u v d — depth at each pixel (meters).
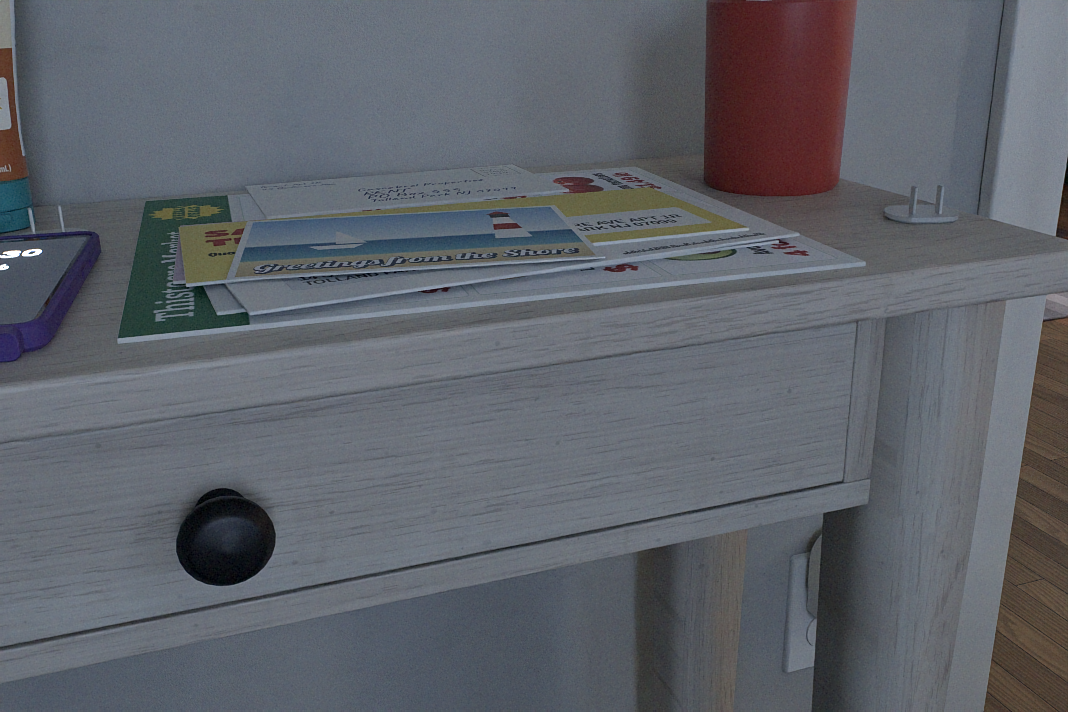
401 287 0.396
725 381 0.462
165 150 0.617
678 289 0.409
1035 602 1.622
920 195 0.812
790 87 0.553
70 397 0.332
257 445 0.398
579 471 0.450
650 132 0.719
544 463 0.443
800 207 0.547
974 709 1.000
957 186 0.822
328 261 0.426
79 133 0.599
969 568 0.937
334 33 0.629
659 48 0.702
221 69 0.614
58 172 0.601
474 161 0.683
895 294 0.430
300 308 0.387
